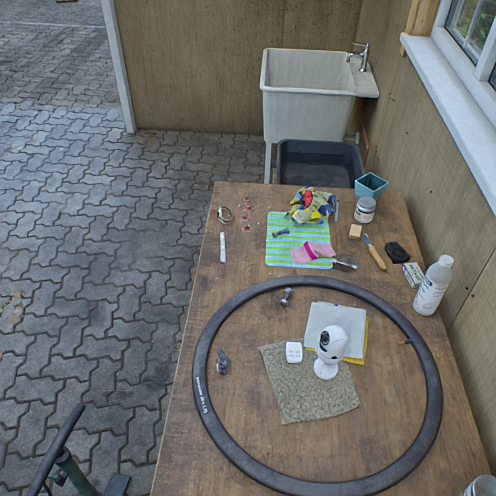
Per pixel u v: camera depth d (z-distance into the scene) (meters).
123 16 2.984
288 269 1.359
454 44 1.563
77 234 2.632
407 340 1.165
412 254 1.428
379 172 2.153
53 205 2.824
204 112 3.453
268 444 0.970
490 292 1.048
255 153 3.363
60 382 1.935
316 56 2.647
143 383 1.951
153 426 1.813
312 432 0.993
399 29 1.945
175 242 2.612
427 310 1.224
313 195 1.539
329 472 0.932
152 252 2.545
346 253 1.421
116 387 1.934
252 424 1.001
